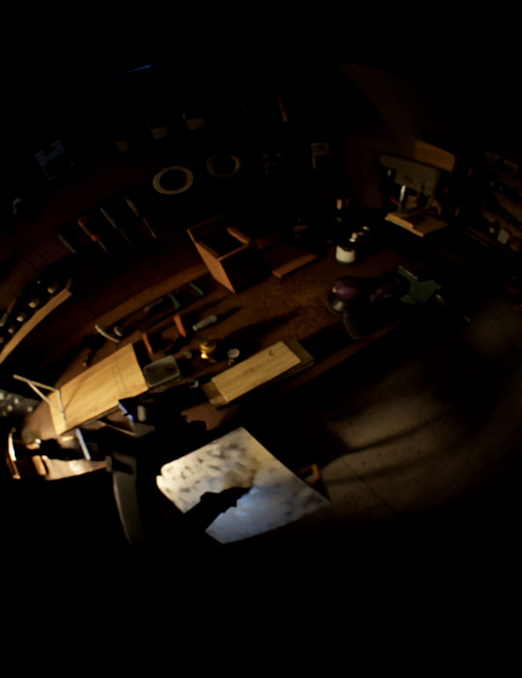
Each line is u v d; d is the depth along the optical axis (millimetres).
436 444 1011
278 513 418
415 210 831
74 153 190
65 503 785
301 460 1031
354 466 1061
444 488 763
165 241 642
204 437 394
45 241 363
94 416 563
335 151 550
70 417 563
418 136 507
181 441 328
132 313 823
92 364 709
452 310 519
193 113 235
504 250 1307
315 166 572
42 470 395
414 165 529
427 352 1409
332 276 776
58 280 453
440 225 786
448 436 1017
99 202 387
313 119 363
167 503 982
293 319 695
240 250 635
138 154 315
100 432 543
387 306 674
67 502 805
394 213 811
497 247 1377
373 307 679
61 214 335
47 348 646
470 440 936
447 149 457
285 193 686
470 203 1292
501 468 645
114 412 586
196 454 565
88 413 570
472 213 1388
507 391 1036
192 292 829
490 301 1533
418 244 1038
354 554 535
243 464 535
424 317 1574
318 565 497
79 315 658
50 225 336
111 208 404
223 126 333
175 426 299
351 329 586
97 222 438
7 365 511
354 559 487
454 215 1067
